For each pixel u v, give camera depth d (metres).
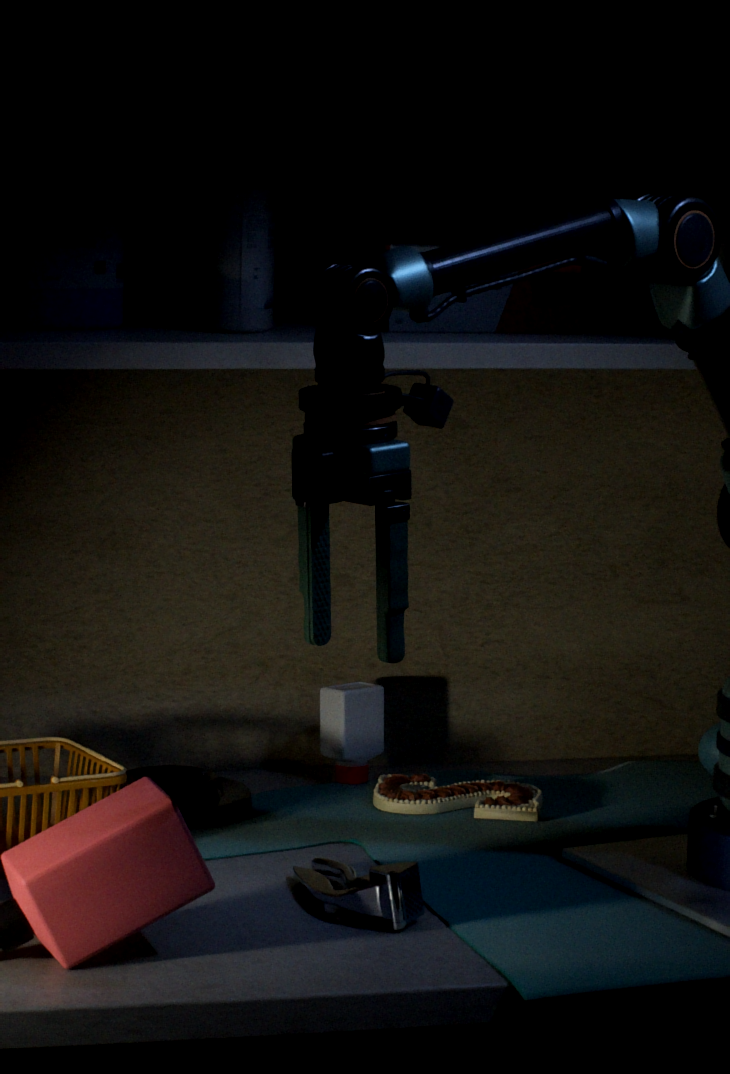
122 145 2.376
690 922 2.197
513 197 2.649
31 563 2.594
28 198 2.351
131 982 2.024
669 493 2.732
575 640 2.733
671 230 2.075
